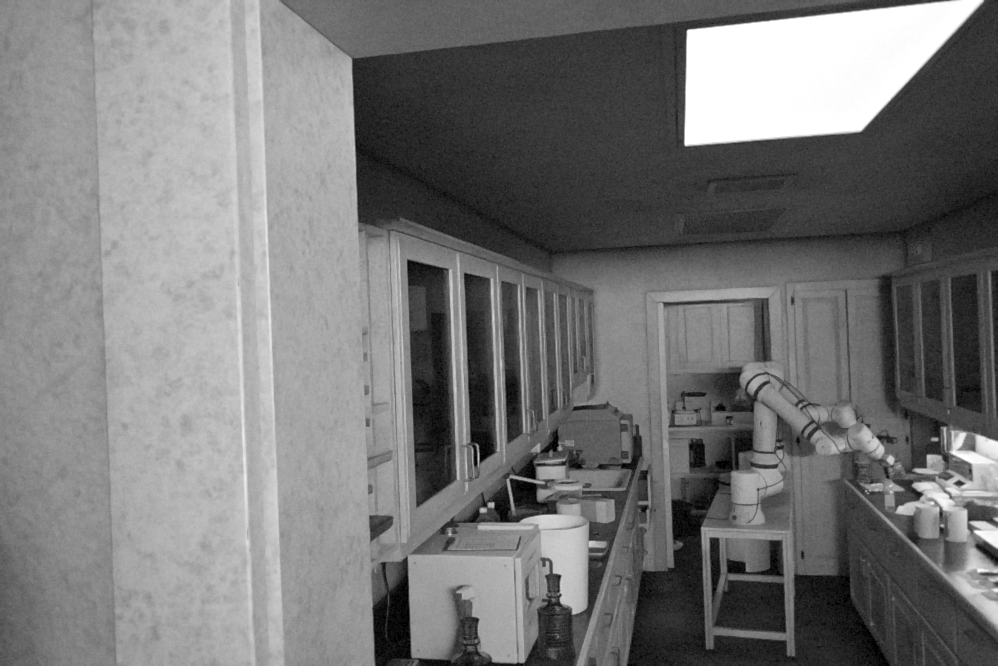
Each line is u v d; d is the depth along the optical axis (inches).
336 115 19.91
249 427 15.93
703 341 314.44
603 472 226.81
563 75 77.90
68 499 17.35
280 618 16.32
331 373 19.06
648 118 95.49
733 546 246.61
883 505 175.27
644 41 69.37
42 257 17.46
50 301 17.42
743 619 208.14
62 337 17.36
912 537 149.38
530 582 111.94
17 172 17.58
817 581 235.79
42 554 17.49
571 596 115.65
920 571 141.58
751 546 244.61
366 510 20.81
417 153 109.41
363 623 20.34
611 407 247.36
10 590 17.66
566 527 124.01
